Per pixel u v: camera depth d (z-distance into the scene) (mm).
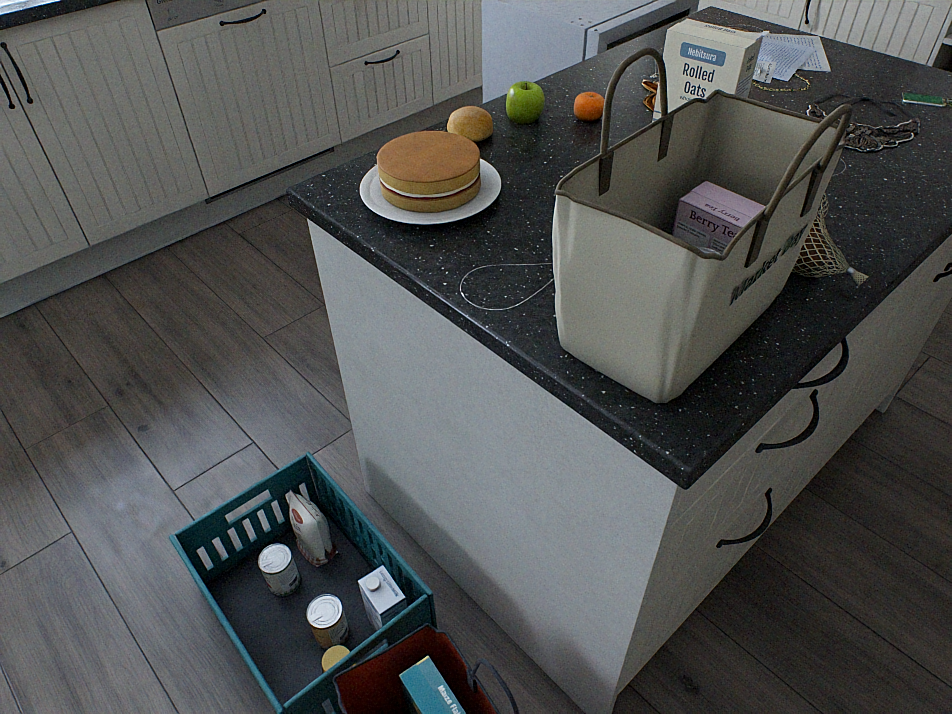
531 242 1106
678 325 753
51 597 1674
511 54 2145
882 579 1663
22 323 2393
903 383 2111
